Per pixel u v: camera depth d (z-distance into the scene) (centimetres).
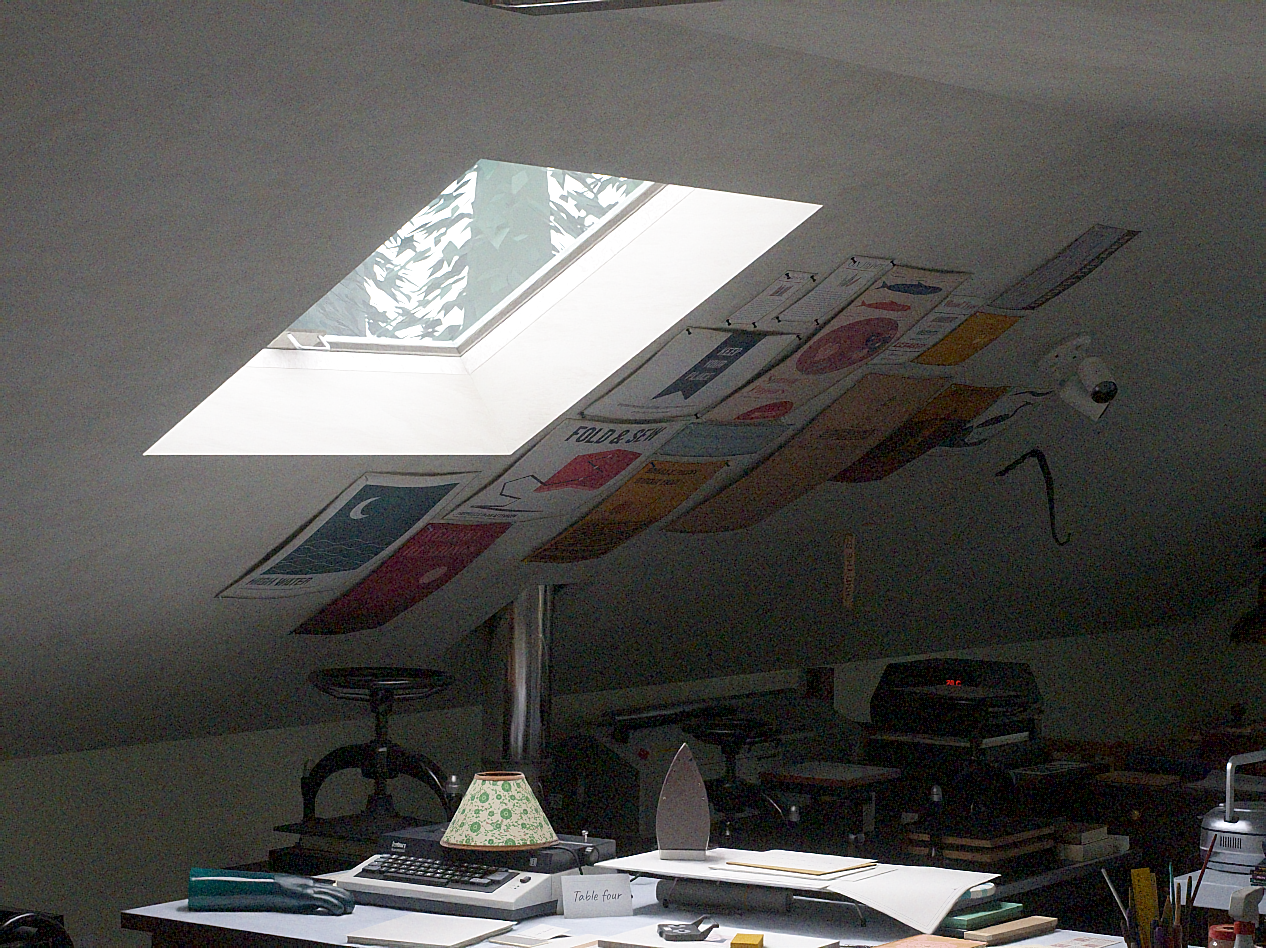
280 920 593.7
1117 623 1202.8
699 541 814.3
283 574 675.3
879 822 941.7
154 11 434.2
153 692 711.4
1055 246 729.2
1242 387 946.7
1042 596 1088.4
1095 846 861.9
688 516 785.1
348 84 482.4
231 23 447.6
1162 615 1233.2
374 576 706.3
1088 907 946.4
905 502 879.3
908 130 615.1
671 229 652.9
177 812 755.0
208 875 603.1
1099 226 730.6
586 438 689.2
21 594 615.0
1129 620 1209.1
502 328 680.0
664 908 616.6
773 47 547.0
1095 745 951.9
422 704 830.4
